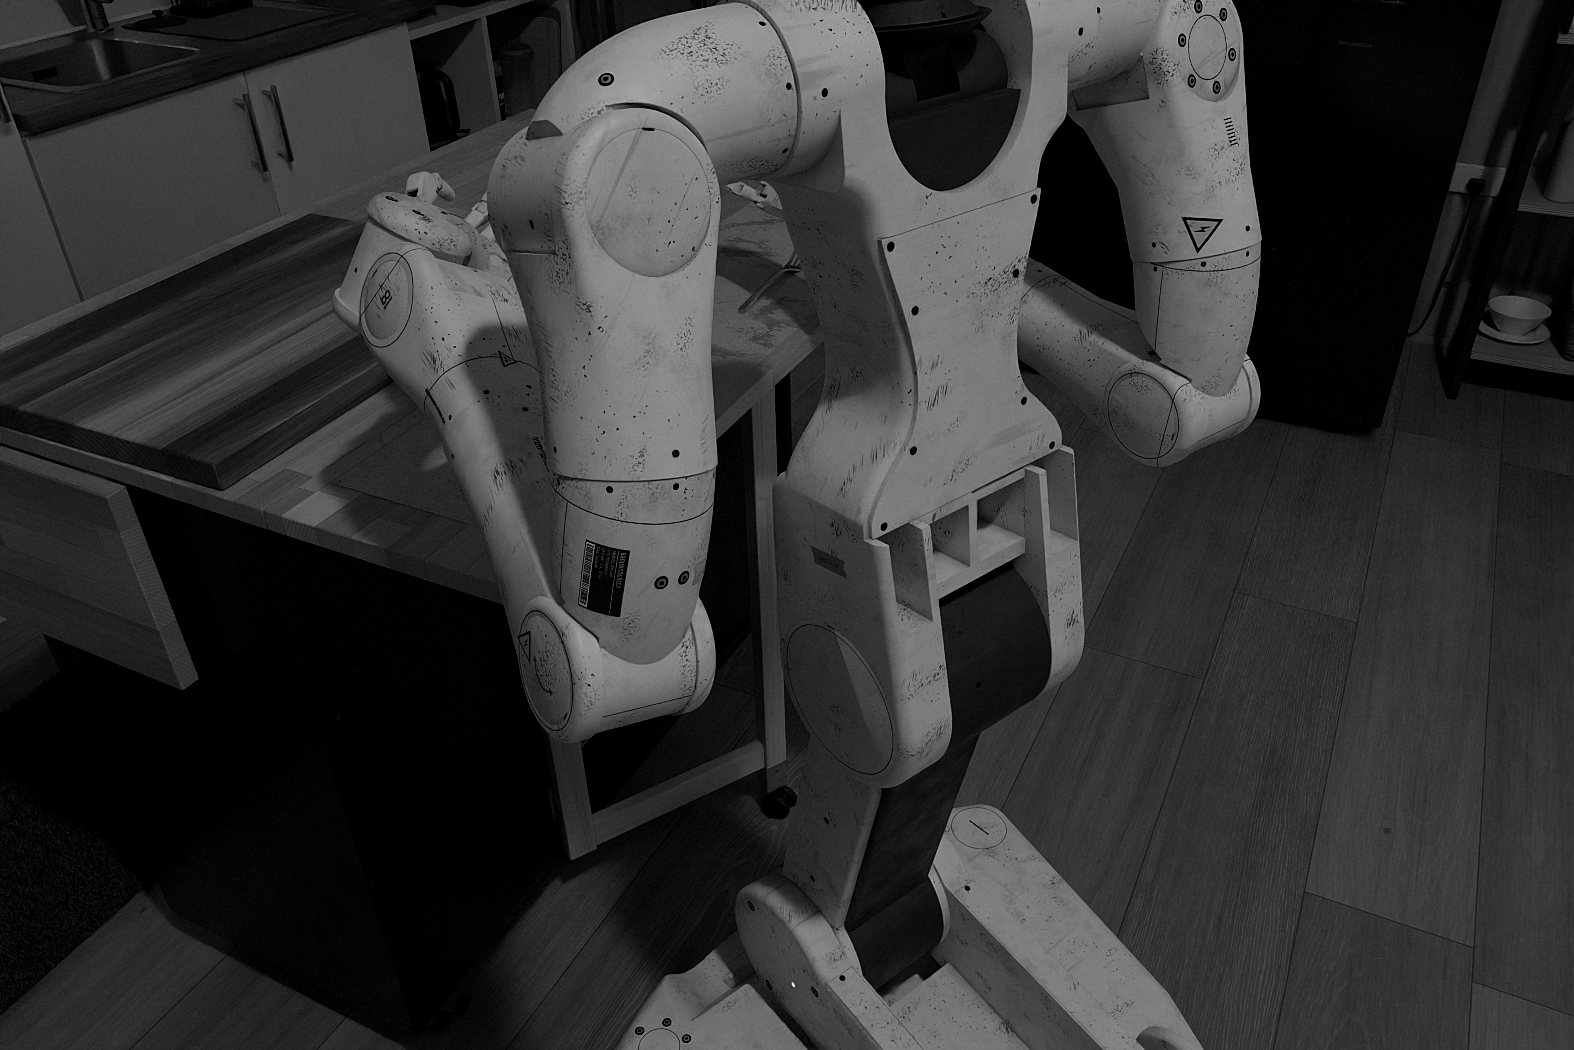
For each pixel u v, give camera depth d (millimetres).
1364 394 2812
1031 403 888
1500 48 2913
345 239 1533
